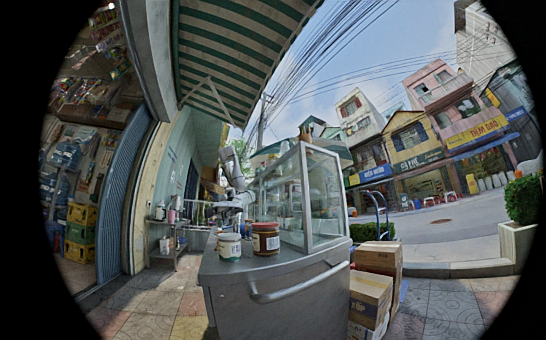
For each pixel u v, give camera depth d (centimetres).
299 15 63.2
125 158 76.6
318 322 28.5
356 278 58.5
